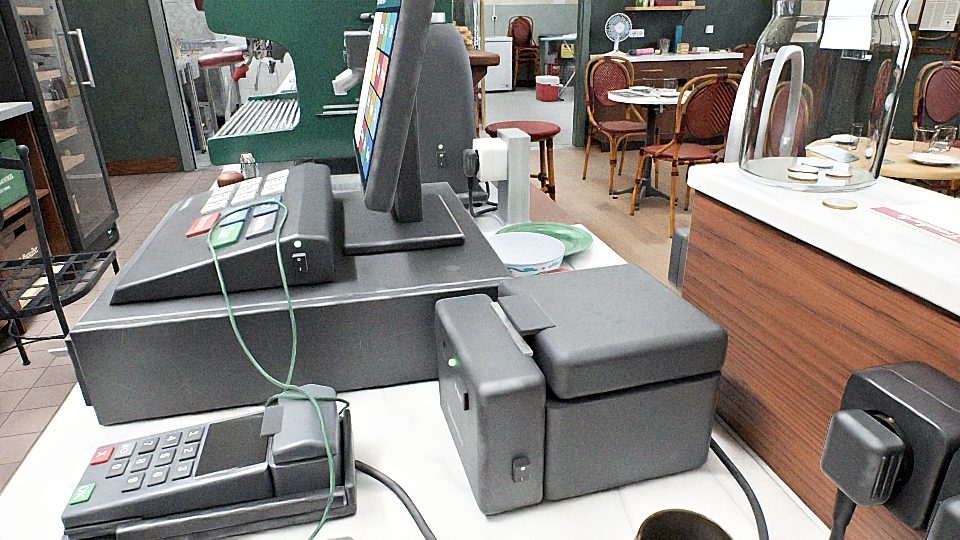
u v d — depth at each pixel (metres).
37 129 2.913
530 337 0.470
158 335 0.547
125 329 0.538
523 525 0.456
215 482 0.435
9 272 2.630
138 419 0.574
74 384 2.264
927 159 2.163
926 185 4.568
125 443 0.485
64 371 2.349
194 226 0.683
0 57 2.768
